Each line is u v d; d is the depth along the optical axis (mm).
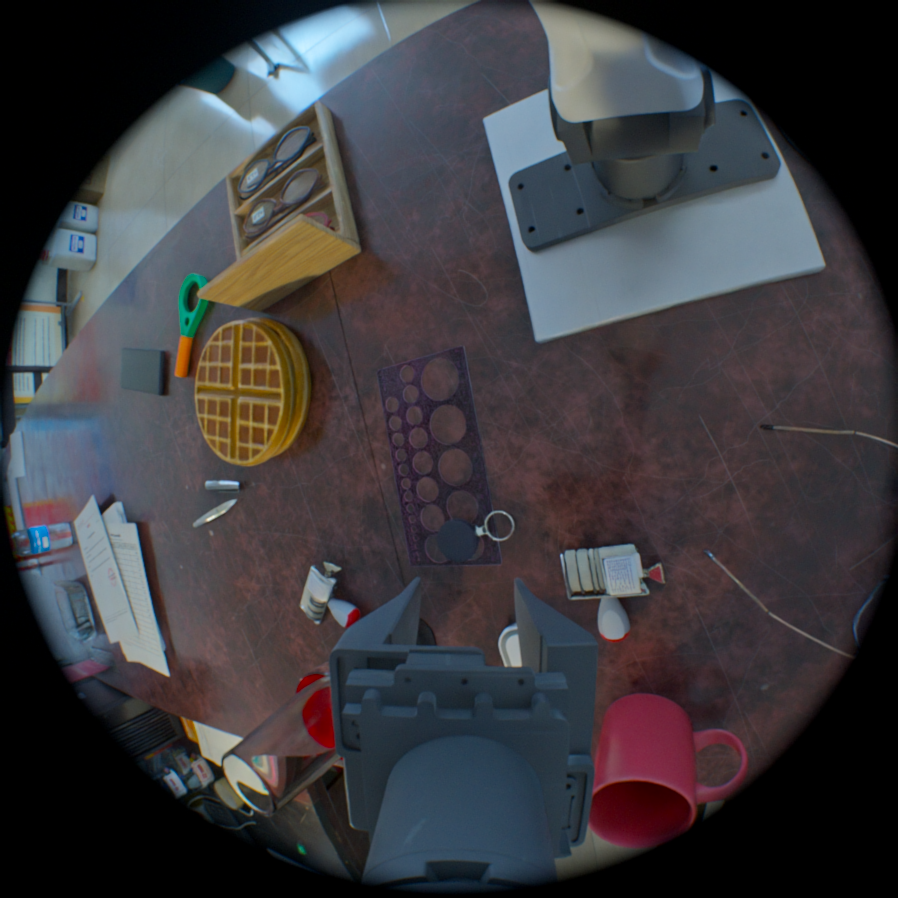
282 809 746
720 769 288
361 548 435
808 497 257
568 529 336
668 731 269
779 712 267
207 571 572
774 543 269
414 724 129
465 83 344
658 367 297
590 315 304
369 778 130
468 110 345
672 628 304
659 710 291
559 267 311
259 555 512
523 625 195
